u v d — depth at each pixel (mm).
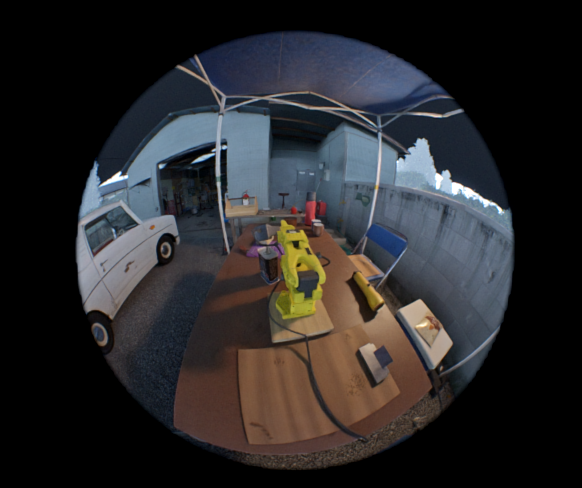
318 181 3939
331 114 1515
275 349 231
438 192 1717
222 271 467
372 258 1676
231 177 2514
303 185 4181
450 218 505
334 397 130
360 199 1821
